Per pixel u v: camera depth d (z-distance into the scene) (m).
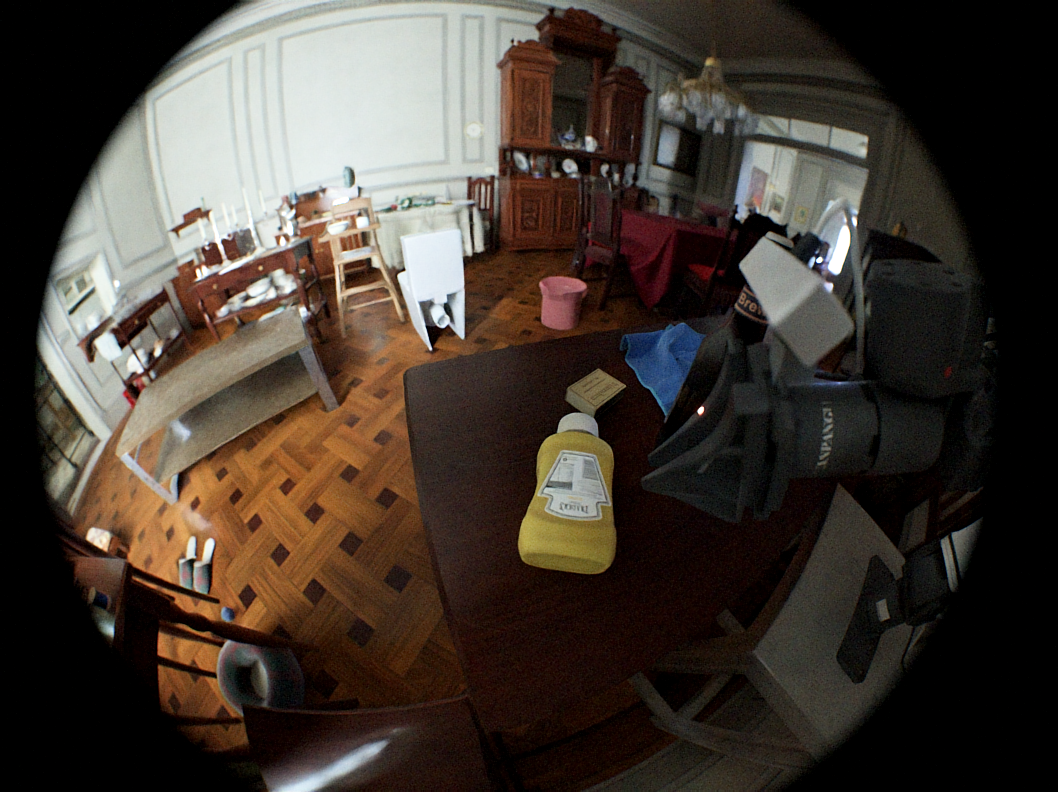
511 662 0.148
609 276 2.054
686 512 0.236
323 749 0.156
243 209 2.120
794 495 0.232
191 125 1.007
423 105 2.249
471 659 0.149
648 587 0.187
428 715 0.246
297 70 1.313
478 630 0.166
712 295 1.611
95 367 0.792
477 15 1.504
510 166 2.794
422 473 0.270
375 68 1.705
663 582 0.188
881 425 0.072
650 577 0.193
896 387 0.061
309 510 0.919
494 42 1.850
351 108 1.959
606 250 2.122
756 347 0.131
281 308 1.628
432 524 0.231
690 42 1.789
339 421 1.290
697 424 0.177
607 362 0.417
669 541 0.216
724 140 3.038
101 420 0.833
